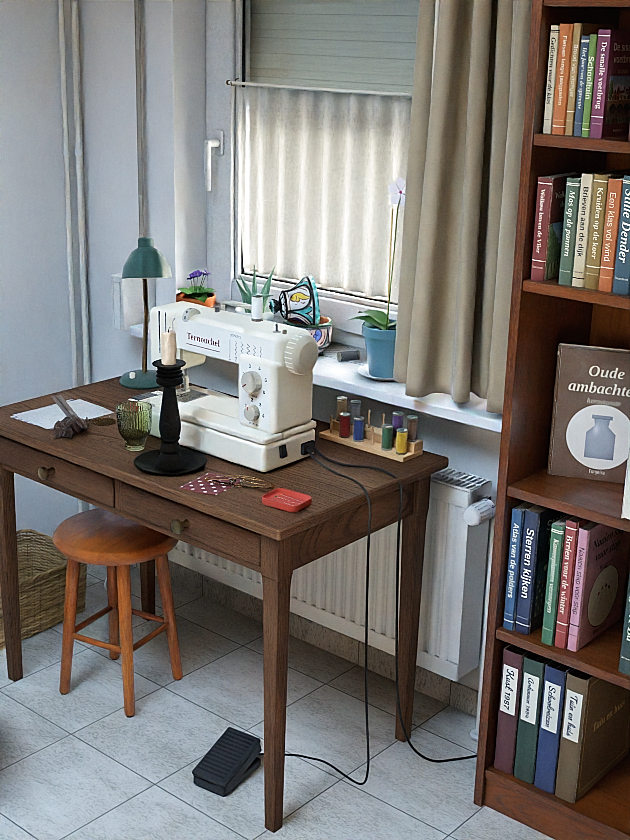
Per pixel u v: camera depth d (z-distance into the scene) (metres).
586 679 2.499
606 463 2.510
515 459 2.489
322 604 3.187
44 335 3.659
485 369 2.735
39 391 3.691
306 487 2.562
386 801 2.739
